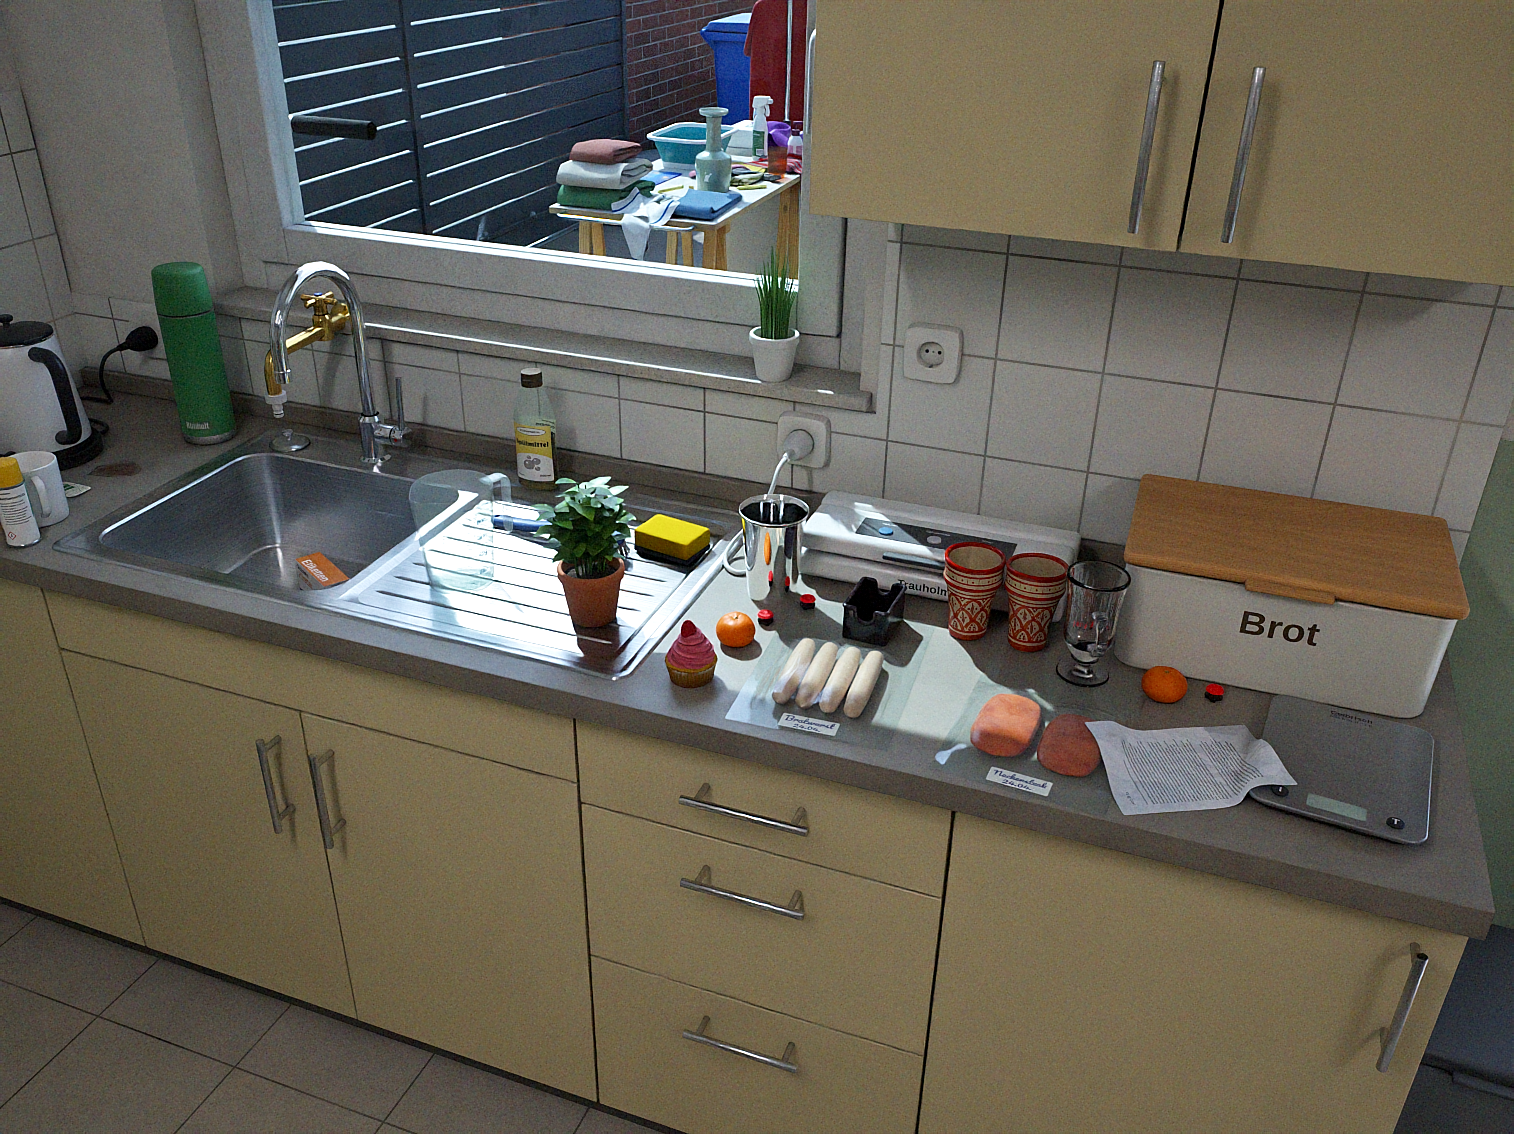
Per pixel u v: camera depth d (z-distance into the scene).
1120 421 1.796
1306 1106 1.511
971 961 1.596
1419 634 1.497
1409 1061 1.430
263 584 1.800
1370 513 1.672
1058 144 1.365
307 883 2.022
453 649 1.663
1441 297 1.582
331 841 1.887
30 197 2.286
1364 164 1.271
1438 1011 1.388
